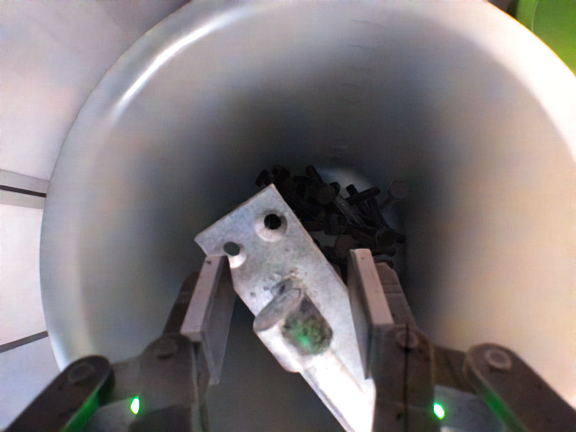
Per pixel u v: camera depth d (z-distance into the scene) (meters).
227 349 0.306
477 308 0.258
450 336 0.272
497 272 0.246
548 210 0.199
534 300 0.207
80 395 0.082
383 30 0.204
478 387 0.080
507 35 0.175
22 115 0.461
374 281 0.110
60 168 0.185
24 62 0.421
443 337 0.279
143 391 0.082
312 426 0.245
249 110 0.283
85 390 0.083
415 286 0.374
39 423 0.077
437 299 0.319
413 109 0.263
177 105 0.225
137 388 0.088
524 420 0.071
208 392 0.240
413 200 0.373
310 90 0.278
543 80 0.174
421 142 0.292
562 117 0.174
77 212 0.189
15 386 1.340
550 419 0.071
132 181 0.227
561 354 0.178
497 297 0.240
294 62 0.240
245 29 0.200
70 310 0.182
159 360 0.089
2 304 0.672
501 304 0.234
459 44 0.189
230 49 0.211
